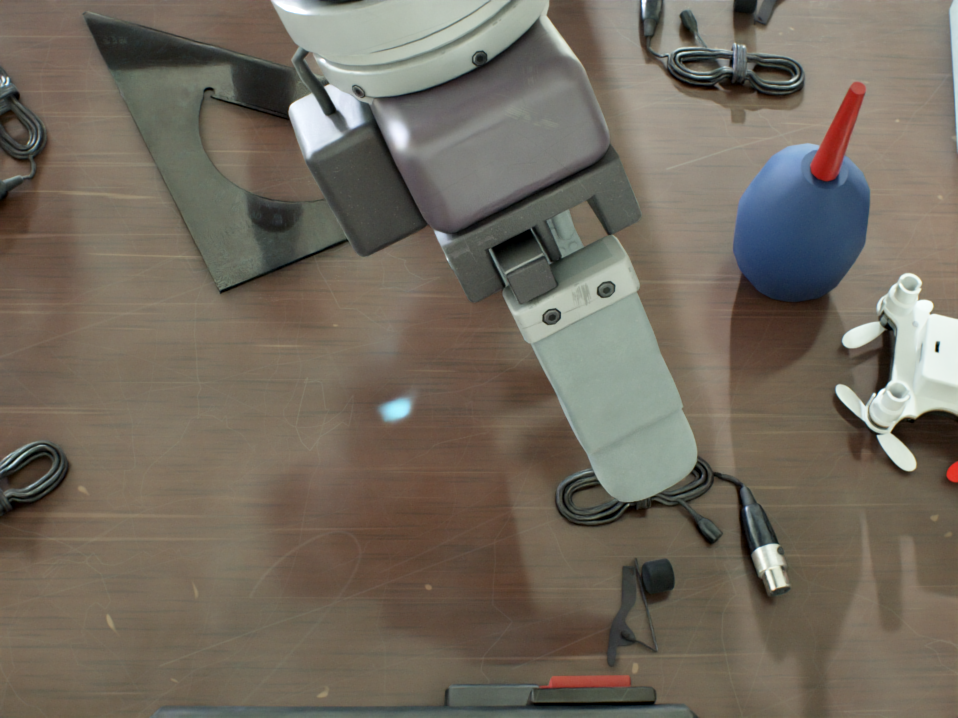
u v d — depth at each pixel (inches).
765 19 24.30
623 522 20.28
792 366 21.47
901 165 23.16
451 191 14.61
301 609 19.54
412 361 21.25
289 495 20.25
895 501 20.58
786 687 19.32
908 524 20.43
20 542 19.78
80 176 22.43
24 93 23.08
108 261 21.78
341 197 15.82
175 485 20.25
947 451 20.96
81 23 23.75
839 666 19.47
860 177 20.42
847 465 20.80
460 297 21.75
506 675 19.25
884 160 23.19
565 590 19.81
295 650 19.29
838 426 21.06
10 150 22.46
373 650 19.33
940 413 20.65
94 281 21.62
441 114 14.39
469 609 19.64
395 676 19.19
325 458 20.52
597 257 15.29
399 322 21.52
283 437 20.64
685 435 16.90
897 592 19.97
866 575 20.07
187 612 19.45
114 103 23.06
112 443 20.48
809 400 21.23
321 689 19.07
